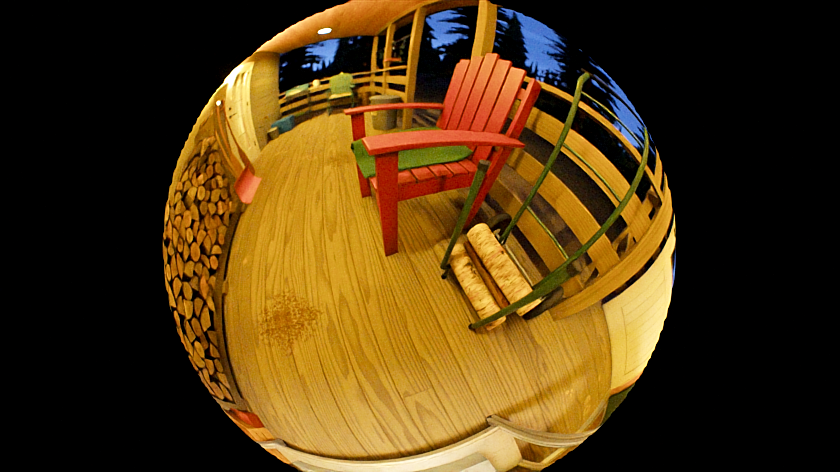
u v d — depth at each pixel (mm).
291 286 734
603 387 338
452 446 308
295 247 866
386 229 726
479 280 638
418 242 970
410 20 819
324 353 587
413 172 642
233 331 486
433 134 455
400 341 668
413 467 212
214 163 450
